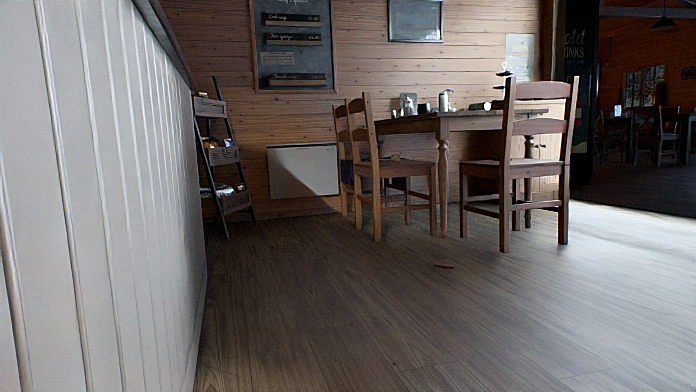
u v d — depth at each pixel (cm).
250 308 162.1
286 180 337.1
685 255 205.5
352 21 346.1
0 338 24.5
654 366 112.9
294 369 117.9
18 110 28.7
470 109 273.0
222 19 319.4
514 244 236.8
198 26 315.5
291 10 330.9
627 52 1157.4
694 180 465.7
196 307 140.6
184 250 118.3
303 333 139.3
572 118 221.4
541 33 395.1
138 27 75.9
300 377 113.8
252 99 331.9
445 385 107.5
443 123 246.8
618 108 762.8
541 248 226.8
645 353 119.4
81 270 37.8
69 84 38.7
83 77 42.8
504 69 369.0
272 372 116.9
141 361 57.6
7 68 27.8
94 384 39.0
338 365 118.9
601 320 140.3
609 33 1091.4
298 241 265.1
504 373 111.8
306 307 160.6
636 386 104.6
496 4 379.2
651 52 1095.2
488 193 382.9
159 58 99.9
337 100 350.3
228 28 321.2
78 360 35.6
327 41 341.3
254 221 325.5
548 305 153.5
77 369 35.3
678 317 140.7
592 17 417.3
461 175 251.7
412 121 283.7
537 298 160.2
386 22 353.9
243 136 333.3
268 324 147.3
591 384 105.9
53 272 32.0
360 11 346.9
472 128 253.2
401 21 356.5
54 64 35.6
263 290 180.9
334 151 344.9
